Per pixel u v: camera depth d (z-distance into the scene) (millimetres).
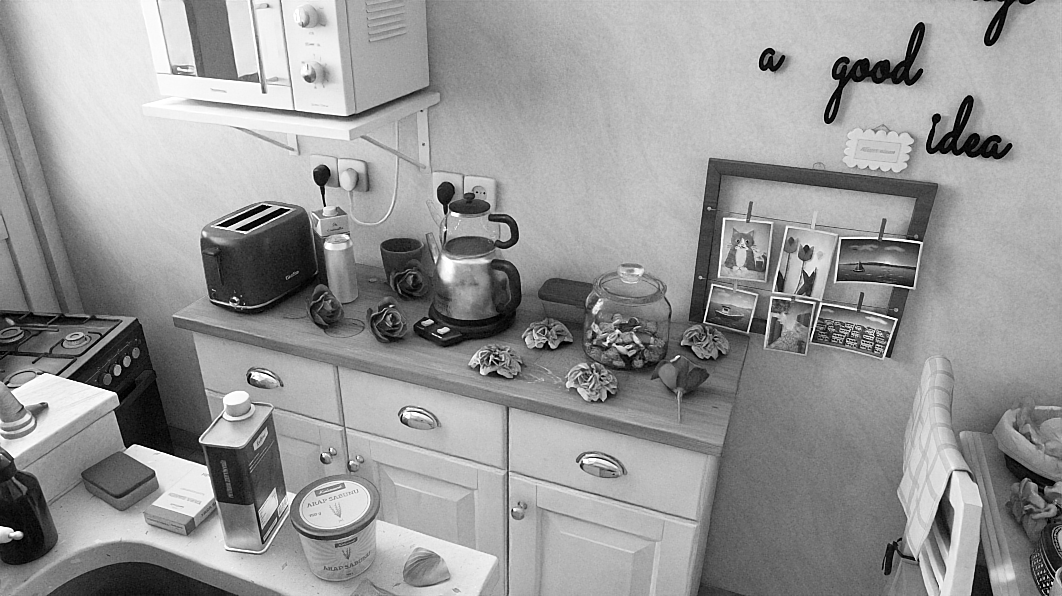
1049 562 1136
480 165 1727
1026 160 1321
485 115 1669
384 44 1459
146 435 2202
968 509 1093
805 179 1450
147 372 2162
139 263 2311
